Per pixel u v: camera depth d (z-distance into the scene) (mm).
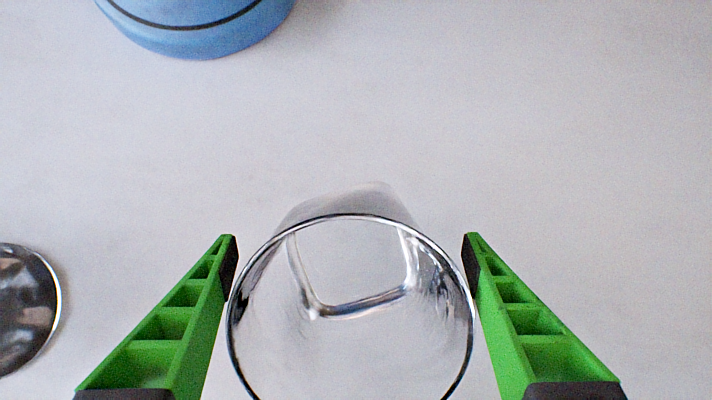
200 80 333
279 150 323
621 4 351
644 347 299
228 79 334
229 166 321
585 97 335
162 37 309
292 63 337
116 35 340
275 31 342
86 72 334
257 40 333
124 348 119
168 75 334
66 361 293
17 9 343
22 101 328
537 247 312
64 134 324
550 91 336
